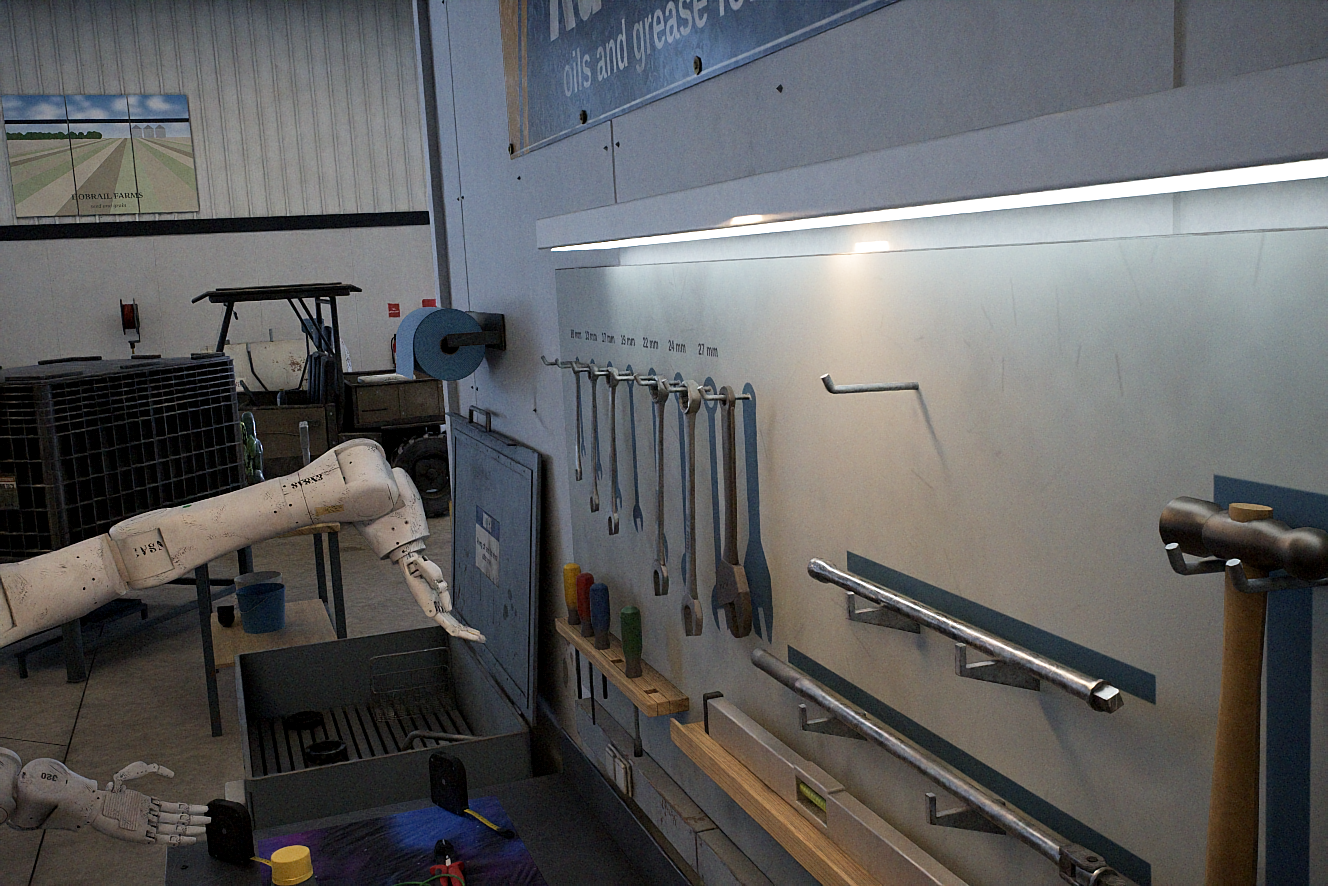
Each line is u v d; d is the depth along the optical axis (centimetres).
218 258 1671.8
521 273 260.9
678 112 169.9
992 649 100.0
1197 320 81.7
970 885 114.5
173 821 209.8
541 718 283.6
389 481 184.6
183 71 1633.1
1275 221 78.3
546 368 249.3
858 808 127.8
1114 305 89.0
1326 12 73.5
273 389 1608.6
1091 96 92.8
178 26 1625.4
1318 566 69.8
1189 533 77.6
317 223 1705.9
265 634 582.7
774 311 141.6
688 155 168.0
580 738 252.3
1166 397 85.0
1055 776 100.8
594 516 218.3
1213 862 77.4
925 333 112.5
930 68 112.2
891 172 94.7
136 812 205.6
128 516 665.6
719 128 157.5
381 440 981.0
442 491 1007.7
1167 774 88.6
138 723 563.5
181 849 224.3
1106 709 88.2
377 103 1716.4
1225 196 81.8
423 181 1748.0
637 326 186.8
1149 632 88.9
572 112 214.4
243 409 944.1
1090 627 94.9
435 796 235.7
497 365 291.0
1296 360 74.7
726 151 156.1
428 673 343.3
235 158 1665.1
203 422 721.5
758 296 145.3
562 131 221.0
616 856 212.3
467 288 314.9
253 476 571.0
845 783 136.4
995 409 103.6
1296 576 71.0
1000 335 102.0
